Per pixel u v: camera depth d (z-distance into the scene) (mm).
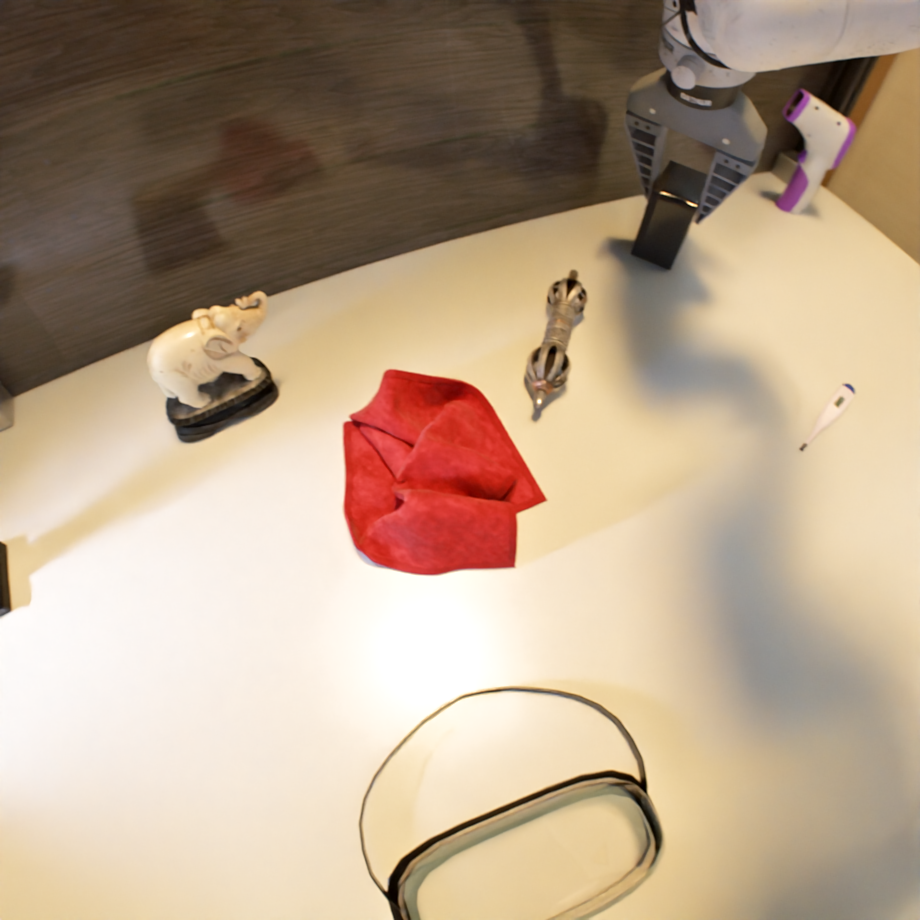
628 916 252
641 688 324
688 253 564
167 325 466
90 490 384
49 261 358
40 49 247
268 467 401
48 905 233
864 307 540
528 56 411
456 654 334
